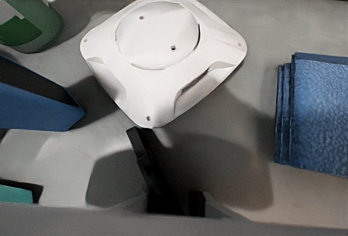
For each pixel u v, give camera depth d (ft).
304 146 0.263
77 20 0.504
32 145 0.384
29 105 0.251
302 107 0.282
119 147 0.367
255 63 0.410
